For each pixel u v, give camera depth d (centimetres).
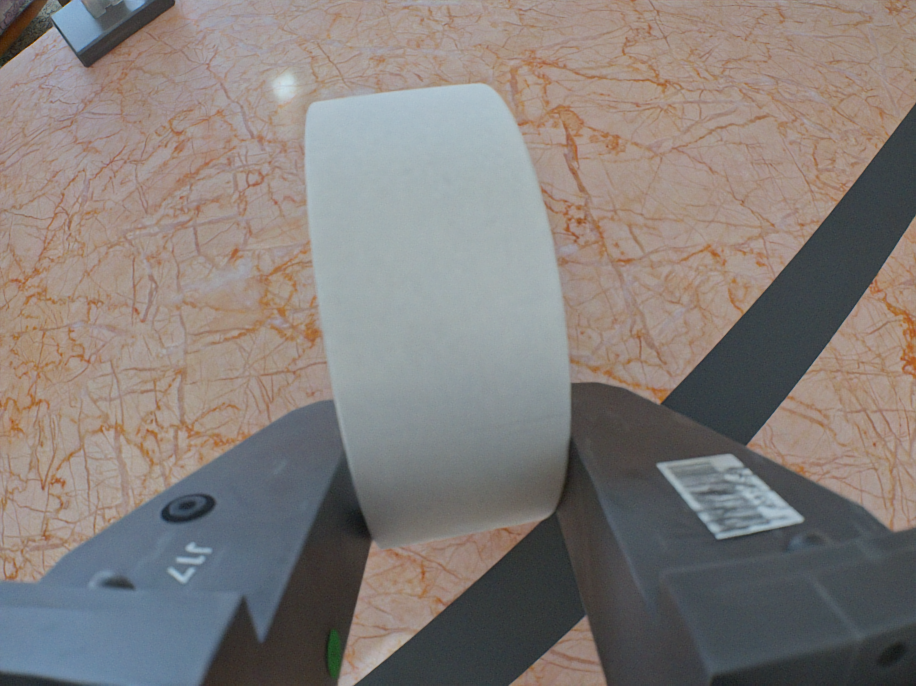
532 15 23.1
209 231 20.2
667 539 6.1
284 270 19.4
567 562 15.7
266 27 24.0
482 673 14.7
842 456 16.0
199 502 7.6
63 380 18.6
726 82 21.3
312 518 7.2
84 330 19.2
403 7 23.8
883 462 15.8
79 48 23.5
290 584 6.0
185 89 23.0
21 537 16.7
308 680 6.1
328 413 10.9
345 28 23.5
